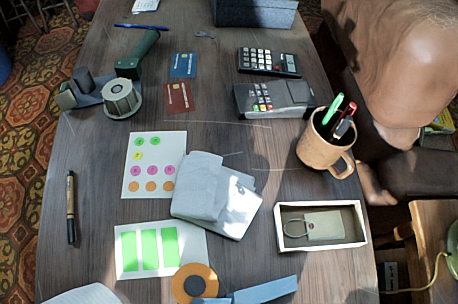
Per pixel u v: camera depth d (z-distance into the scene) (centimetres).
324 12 62.3
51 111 135.7
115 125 47.9
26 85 142.3
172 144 46.9
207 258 41.6
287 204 42.1
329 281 41.2
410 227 53.3
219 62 53.2
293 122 49.3
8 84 143.2
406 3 30.4
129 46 54.5
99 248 41.5
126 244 41.7
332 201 41.8
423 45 30.5
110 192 44.1
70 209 41.8
